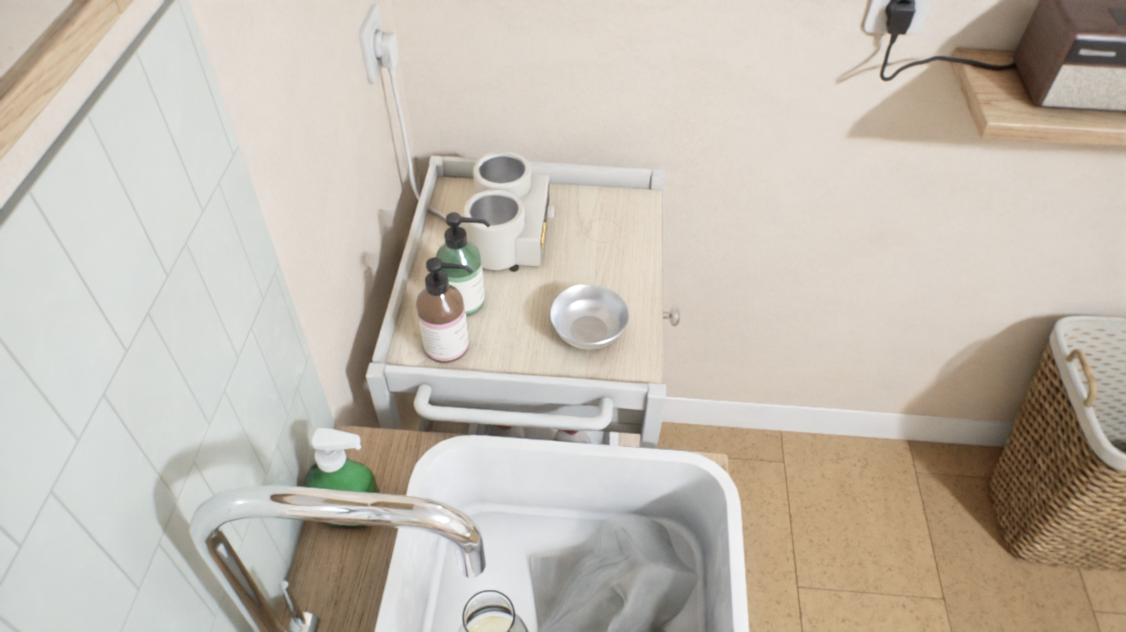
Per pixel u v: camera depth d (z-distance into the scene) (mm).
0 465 480
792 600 1728
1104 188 1409
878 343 1751
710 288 1667
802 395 1906
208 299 720
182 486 696
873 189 1450
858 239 1539
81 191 537
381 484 1039
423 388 1099
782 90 1318
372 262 1253
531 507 992
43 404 514
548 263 1273
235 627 823
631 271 1264
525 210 1260
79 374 547
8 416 484
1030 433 1677
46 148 514
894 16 1177
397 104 1237
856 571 1772
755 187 1467
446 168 1400
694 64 1296
